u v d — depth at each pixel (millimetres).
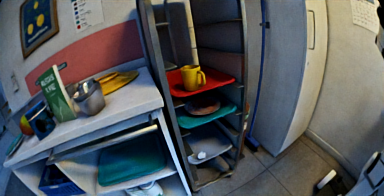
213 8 502
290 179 824
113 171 608
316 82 741
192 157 775
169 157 674
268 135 1081
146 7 278
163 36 785
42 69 500
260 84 918
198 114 619
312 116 1029
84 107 288
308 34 460
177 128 516
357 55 350
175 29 787
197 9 626
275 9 559
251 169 1021
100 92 336
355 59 386
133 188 698
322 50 599
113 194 670
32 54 402
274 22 624
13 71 320
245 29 412
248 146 1242
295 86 682
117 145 759
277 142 985
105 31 618
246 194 843
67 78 635
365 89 358
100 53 673
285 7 486
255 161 1079
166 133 446
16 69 339
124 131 921
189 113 670
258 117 1156
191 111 664
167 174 590
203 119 611
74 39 548
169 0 665
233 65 560
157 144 748
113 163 657
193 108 693
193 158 768
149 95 377
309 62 571
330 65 670
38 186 341
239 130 693
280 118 894
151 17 299
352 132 551
